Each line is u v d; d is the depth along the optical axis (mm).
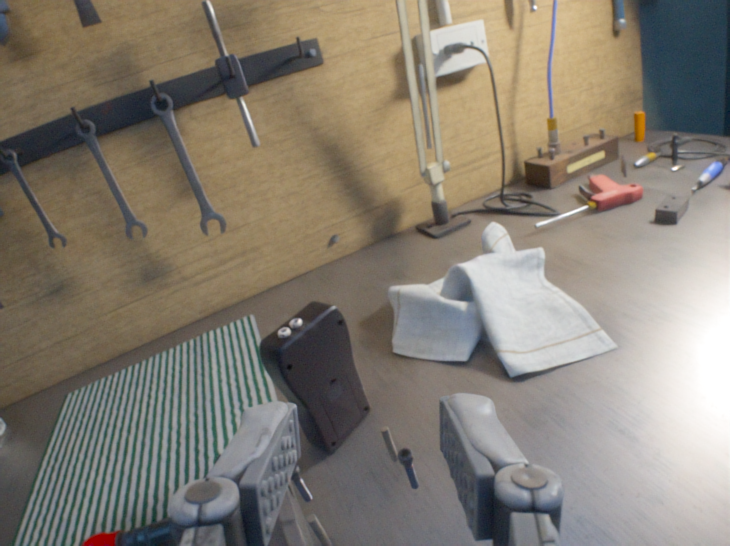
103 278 612
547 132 874
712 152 743
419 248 722
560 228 656
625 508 274
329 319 361
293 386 340
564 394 377
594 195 687
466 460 82
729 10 1045
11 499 425
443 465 347
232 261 689
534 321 471
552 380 396
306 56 625
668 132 932
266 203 681
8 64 474
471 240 698
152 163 590
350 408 396
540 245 625
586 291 500
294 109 649
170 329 682
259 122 634
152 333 672
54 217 557
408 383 445
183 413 491
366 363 492
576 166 810
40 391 624
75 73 511
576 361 408
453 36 677
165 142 588
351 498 342
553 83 838
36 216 547
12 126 499
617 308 458
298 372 342
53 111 515
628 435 322
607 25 847
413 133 747
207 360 577
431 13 684
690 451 293
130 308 644
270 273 724
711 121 1165
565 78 847
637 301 459
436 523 304
